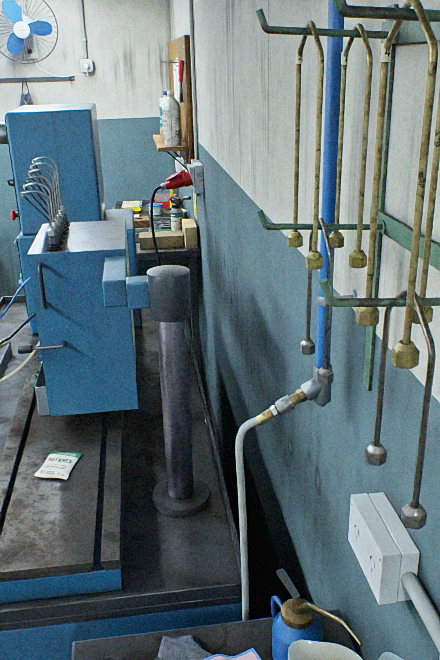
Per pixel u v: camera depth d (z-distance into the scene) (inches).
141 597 50.21
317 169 29.01
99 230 68.74
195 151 123.39
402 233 30.15
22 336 101.91
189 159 127.61
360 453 40.00
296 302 53.82
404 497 33.38
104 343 65.01
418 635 32.88
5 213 186.43
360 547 35.11
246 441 89.04
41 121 90.91
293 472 59.98
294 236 33.88
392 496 35.08
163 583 52.80
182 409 58.00
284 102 52.82
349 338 40.48
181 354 56.08
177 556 55.63
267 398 70.53
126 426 75.78
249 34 65.41
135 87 178.30
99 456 64.45
